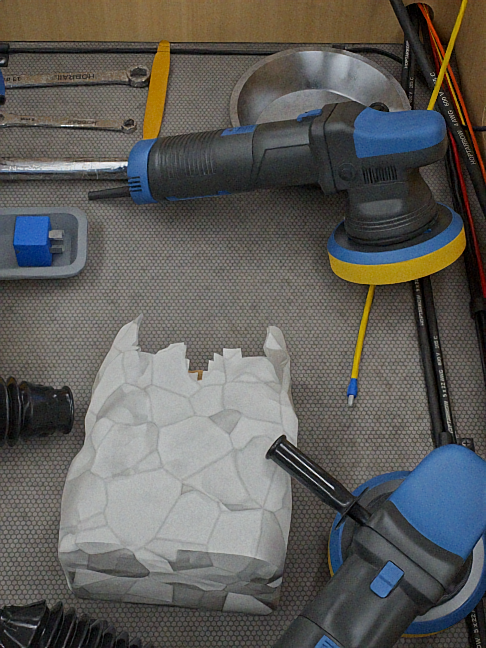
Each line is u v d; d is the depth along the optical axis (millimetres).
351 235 766
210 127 889
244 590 625
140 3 905
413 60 907
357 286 803
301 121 750
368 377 759
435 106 888
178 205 842
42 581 670
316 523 697
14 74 910
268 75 890
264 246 821
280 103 901
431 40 912
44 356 761
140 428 629
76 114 893
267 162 754
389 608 548
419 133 712
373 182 736
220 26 929
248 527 597
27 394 692
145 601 658
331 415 741
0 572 673
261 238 826
